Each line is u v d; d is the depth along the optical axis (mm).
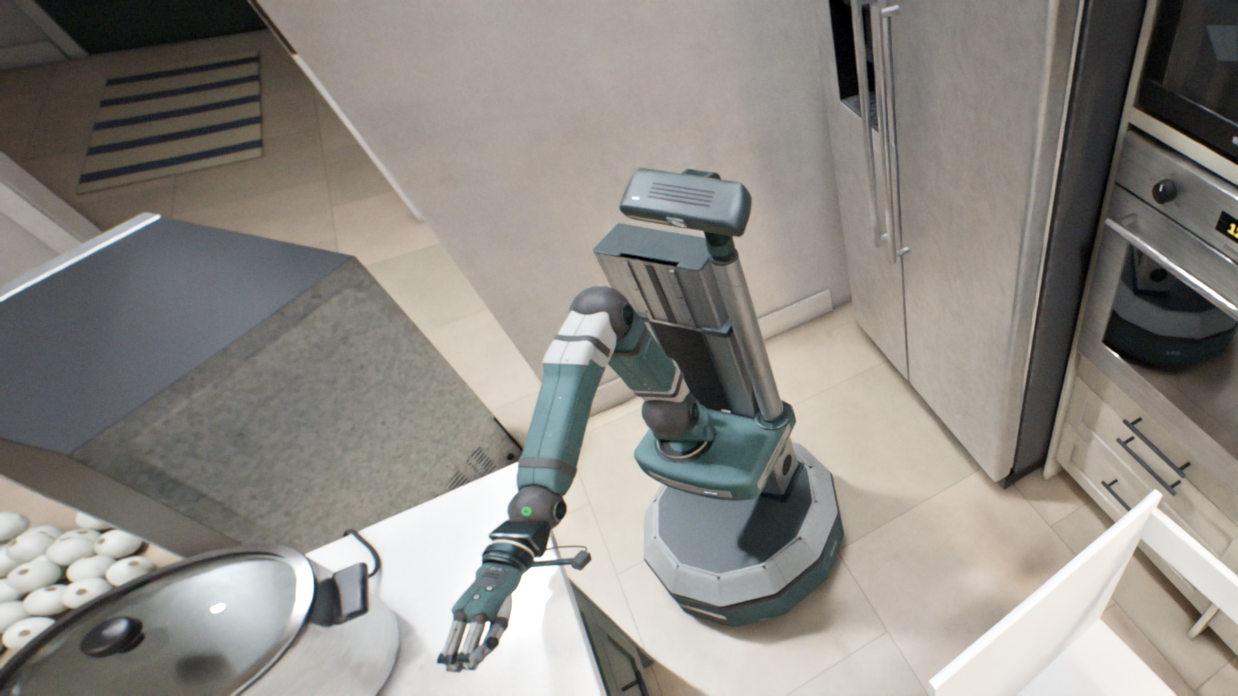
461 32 1488
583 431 1049
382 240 3039
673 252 1261
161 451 1328
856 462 2236
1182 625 1870
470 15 1478
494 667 919
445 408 1900
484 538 1047
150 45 4298
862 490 2165
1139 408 1614
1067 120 1192
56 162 3431
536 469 979
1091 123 1217
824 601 1923
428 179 1633
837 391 2437
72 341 1397
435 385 1855
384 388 1717
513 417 2367
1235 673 1784
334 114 3788
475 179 1689
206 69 4110
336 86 1435
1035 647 1319
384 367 1706
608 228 1969
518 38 1551
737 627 1874
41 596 1876
